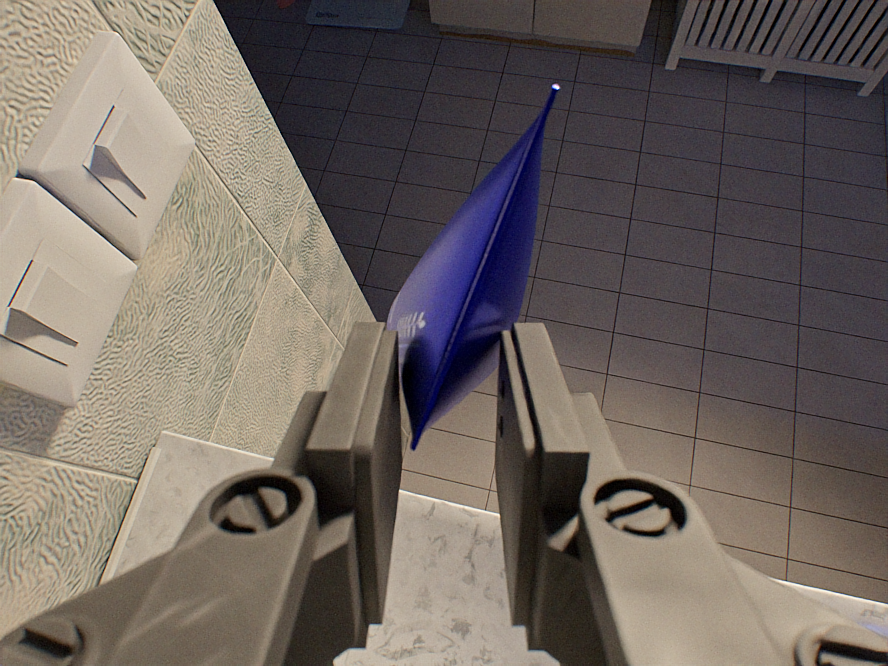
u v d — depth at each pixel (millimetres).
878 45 1358
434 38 1685
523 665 324
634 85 1564
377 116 1601
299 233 550
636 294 1352
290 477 65
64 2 259
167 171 336
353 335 94
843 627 50
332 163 1559
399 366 107
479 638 331
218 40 374
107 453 348
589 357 1309
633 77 1574
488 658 327
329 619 65
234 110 408
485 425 1275
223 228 424
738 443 1215
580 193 1460
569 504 68
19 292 254
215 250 420
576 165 1490
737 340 1292
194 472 379
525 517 70
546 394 76
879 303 1293
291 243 538
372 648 334
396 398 99
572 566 61
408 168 1531
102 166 287
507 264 90
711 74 1556
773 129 1478
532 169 89
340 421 70
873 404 1217
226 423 484
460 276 88
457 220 100
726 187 1430
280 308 542
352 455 67
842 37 1362
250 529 58
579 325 1338
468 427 1277
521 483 70
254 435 539
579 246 1408
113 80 283
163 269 367
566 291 1370
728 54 1480
